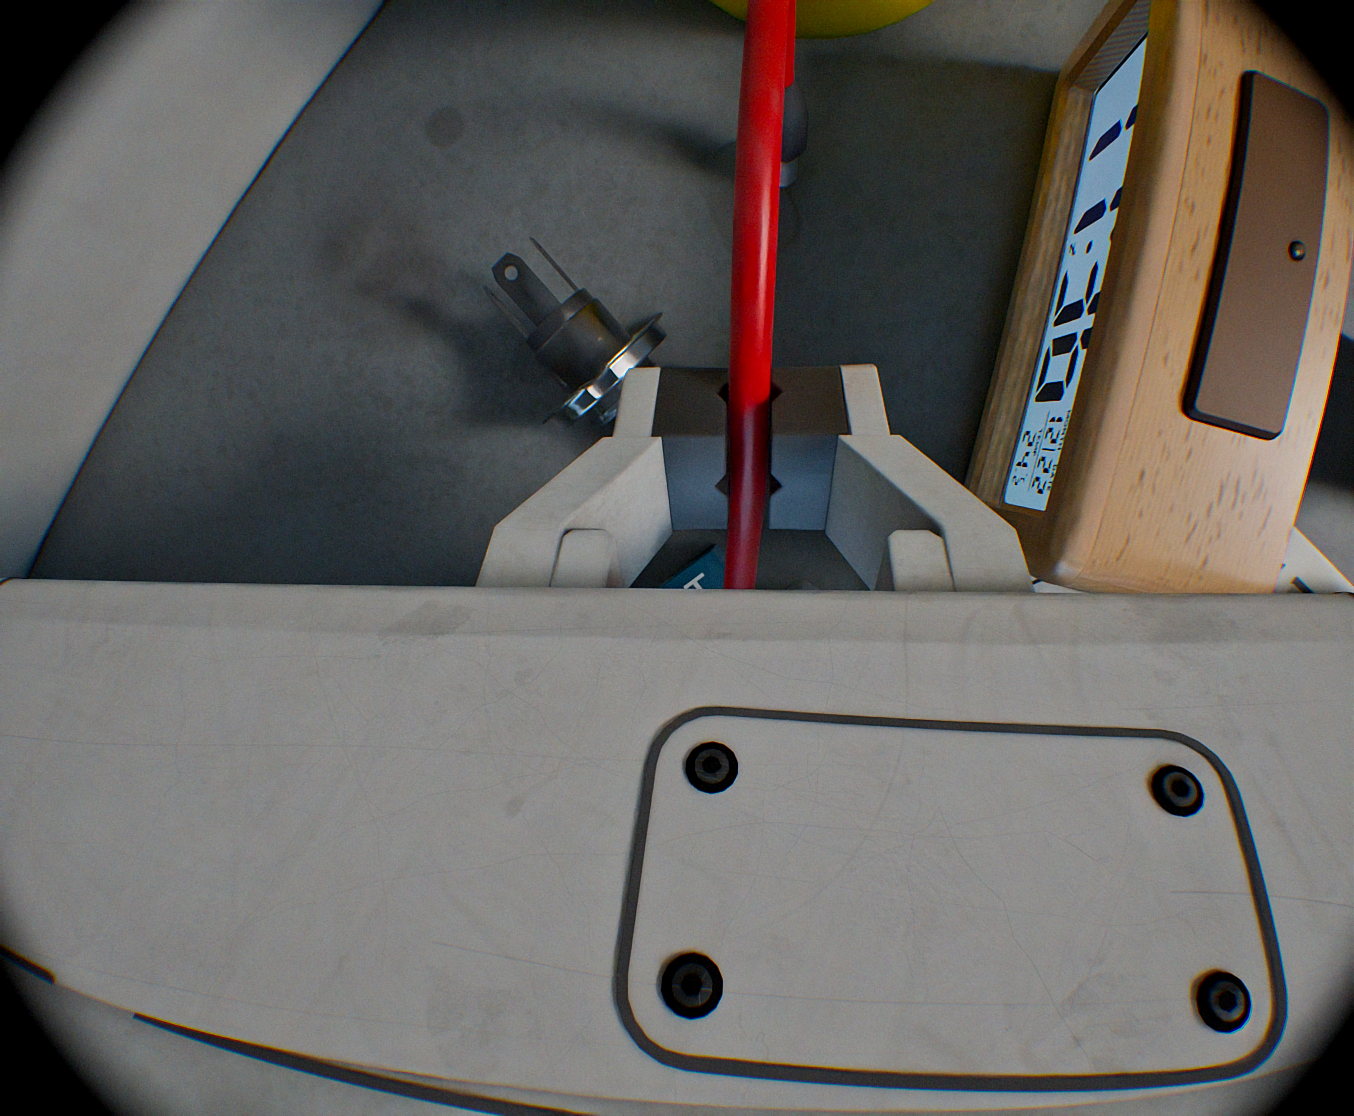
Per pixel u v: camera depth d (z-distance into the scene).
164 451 0.227
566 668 0.055
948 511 0.074
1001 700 0.051
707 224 0.192
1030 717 0.050
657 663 0.055
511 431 0.209
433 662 0.056
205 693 0.056
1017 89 0.175
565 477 0.082
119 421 0.228
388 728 0.053
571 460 0.208
